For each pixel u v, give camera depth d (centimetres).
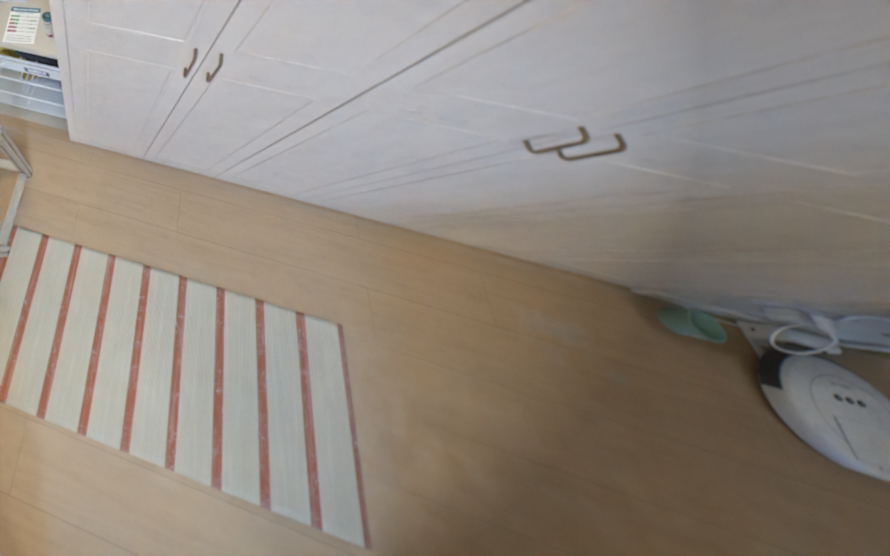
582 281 137.4
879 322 101.1
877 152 52.1
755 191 67.0
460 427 116.5
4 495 111.3
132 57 88.0
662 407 117.6
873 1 36.4
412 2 51.8
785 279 94.4
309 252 145.7
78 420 119.9
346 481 110.4
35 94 180.1
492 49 54.8
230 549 104.1
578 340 127.7
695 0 41.0
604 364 123.9
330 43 64.1
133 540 105.6
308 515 106.9
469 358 125.9
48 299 139.2
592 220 95.6
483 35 53.4
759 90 48.7
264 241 148.4
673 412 116.9
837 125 50.0
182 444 116.0
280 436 116.3
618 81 53.8
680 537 102.7
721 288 111.5
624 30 46.5
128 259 146.3
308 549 103.6
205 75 85.8
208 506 108.8
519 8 47.9
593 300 134.0
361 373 124.6
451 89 65.8
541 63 54.9
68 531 106.9
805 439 111.4
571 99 59.7
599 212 90.7
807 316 105.9
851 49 40.7
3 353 130.4
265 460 113.4
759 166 61.1
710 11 41.6
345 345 128.9
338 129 90.8
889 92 44.0
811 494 106.4
